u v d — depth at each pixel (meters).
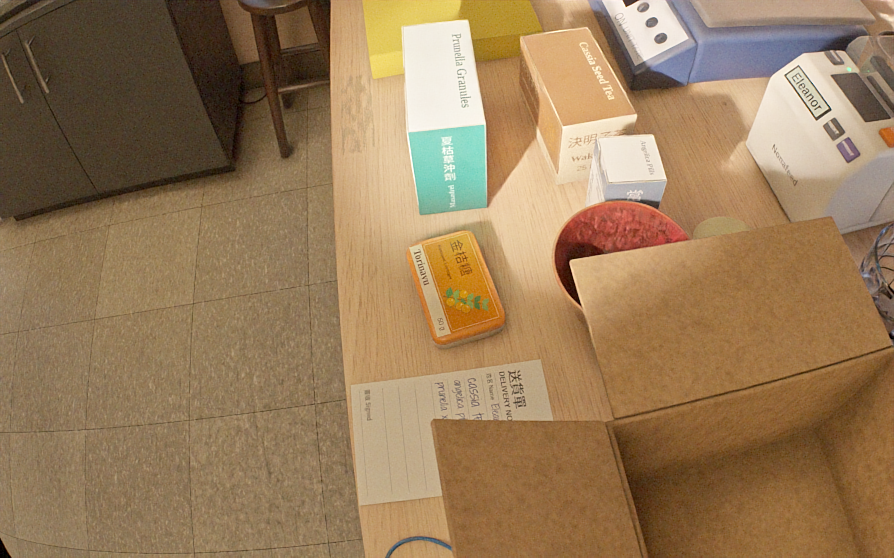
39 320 1.428
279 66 1.708
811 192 0.545
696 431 0.387
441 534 0.433
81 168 1.490
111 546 1.125
